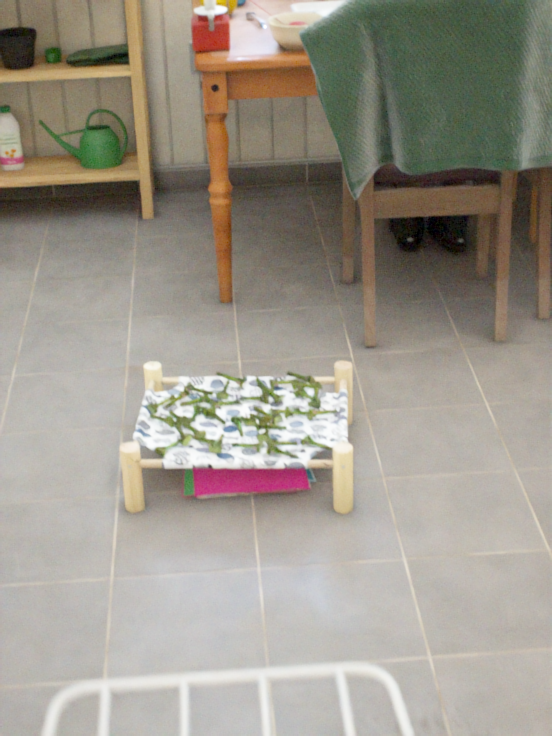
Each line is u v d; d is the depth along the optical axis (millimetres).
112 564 2671
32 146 4495
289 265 3980
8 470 3001
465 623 2467
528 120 3141
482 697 2289
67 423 3181
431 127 3137
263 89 3480
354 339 3527
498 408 3174
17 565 2677
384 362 3404
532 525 2739
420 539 2709
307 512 2810
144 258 4067
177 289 3853
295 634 2455
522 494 2842
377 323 3608
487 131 3143
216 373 3075
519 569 2608
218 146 3525
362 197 3328
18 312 3750
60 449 3075
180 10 4312
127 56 4202
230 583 2600
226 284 3727
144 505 2844
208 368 3408
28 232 4292
